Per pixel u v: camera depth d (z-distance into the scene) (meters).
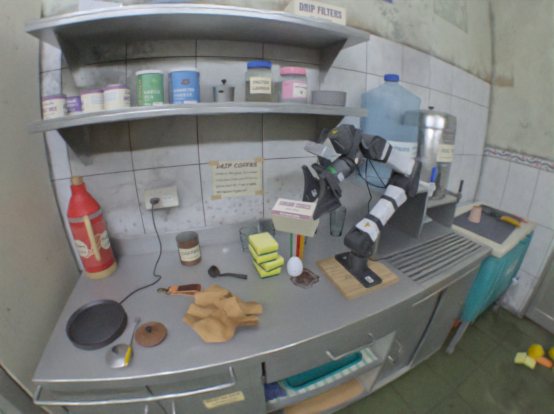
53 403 0.271
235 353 0.486
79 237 0.616
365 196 0.932
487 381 0.932
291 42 0.799
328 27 0.648
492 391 0.860
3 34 0.304
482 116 1.496
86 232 0.624
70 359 0.372
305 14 0.671
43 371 0.315
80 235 0.615
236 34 0.699
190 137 0.825
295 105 0.693
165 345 0.483
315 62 0.909
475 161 1.608
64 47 0.464
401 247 0.954
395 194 0.743
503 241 0.989
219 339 0.512
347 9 0.876
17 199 0.434
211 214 0.945
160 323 0.539
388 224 1.177
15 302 0.357
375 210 0.750
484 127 1.546
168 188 0.819
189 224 0.921
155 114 0.555
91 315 0.505
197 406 0.492
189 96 0.653
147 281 0.707
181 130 0.805
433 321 0.920
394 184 0.783
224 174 0.915
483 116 1.502
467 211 1.405
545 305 1.173
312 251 0.938
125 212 0.806
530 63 1.100
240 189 0.958
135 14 0.448
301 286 0.732
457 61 1.224
